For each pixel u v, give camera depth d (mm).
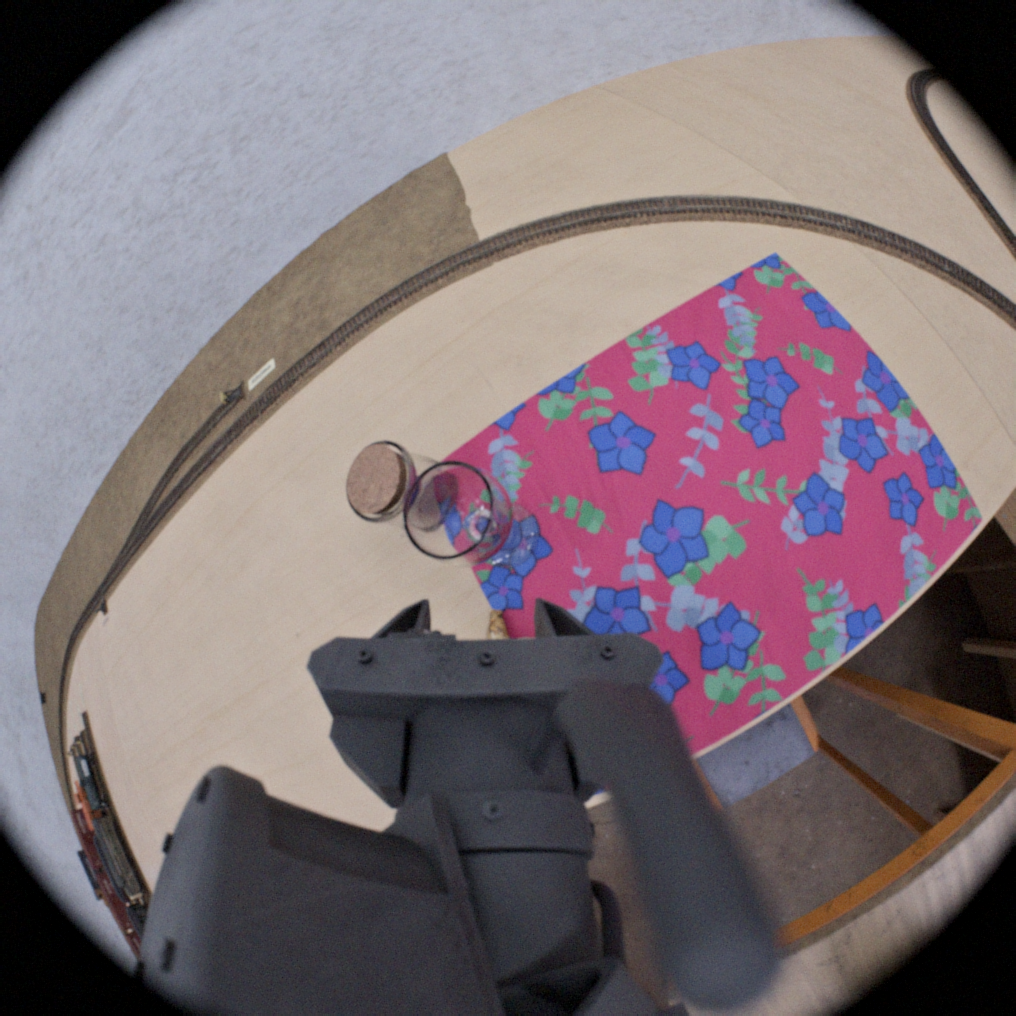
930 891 125
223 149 305
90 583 544
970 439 215
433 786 100
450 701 124
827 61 324
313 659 112
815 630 237
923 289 245
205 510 442
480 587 317
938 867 131
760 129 331
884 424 245
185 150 276
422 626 165
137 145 231
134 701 439
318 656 114
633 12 311
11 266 214
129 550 490
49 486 496
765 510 266
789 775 975
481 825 85
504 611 306
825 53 329
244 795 51
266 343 469
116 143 211
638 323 325
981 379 215
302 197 424
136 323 419
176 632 423
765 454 273
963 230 230
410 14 256
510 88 399
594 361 328
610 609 284
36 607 679
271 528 397
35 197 182
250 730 357
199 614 413
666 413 302
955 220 235
